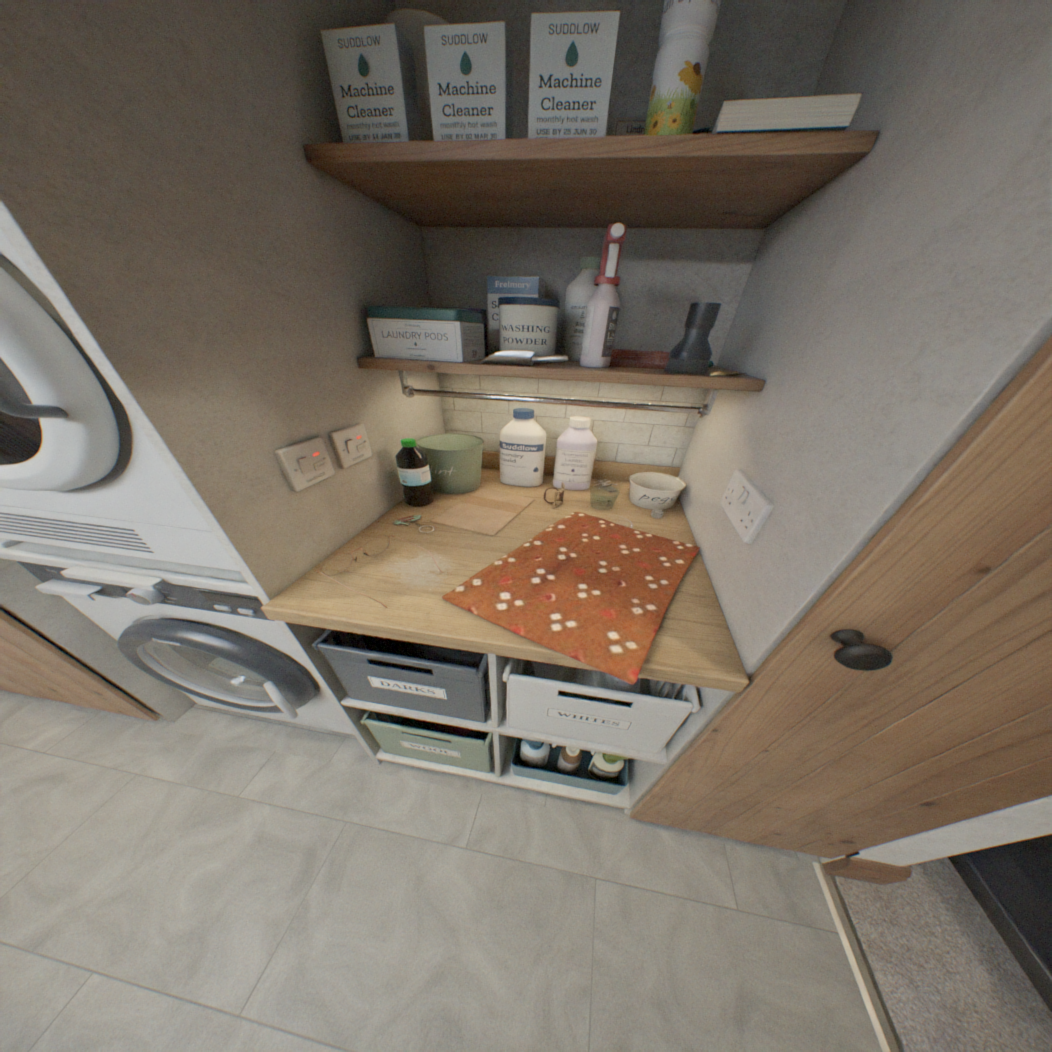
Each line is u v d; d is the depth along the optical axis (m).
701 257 0.707
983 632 0.327
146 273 0.333
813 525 0.372
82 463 0.441
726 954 0.719
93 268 0.300
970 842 0.628
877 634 0.351
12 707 1.111
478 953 0.708
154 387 0.354
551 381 0.897
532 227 0.716
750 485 0.517
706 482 0.741
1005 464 0.235
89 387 0.386
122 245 0.314
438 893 0.781
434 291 0.820
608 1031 0.634
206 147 0.362
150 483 0.493
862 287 0.362
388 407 0.744
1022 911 0.679
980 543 0.273
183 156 0.345
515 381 0.911
